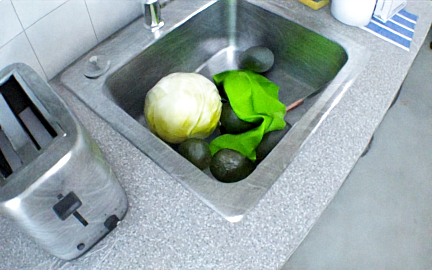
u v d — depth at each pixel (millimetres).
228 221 511
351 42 737
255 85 792
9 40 565
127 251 486
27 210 343
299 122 610
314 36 774
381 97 643
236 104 760
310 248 1364
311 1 805
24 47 604
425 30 781
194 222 512
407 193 1476
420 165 1560
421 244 1321
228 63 949
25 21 573
